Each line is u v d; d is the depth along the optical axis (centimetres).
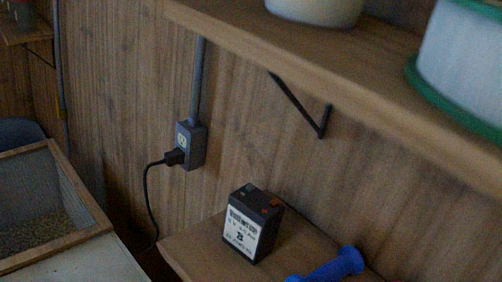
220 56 70.6
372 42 33.5
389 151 49.4
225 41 31.2
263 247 52.7
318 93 25.5
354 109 23.7
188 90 81.8
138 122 105.6
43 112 205.8
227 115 73.7
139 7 88.8
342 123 54.0
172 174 98.1
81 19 121.3
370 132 50.9
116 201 140.8
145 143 105.7
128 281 88.7
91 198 108.7
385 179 51.0
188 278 50.3
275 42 28.1
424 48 25.8
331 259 57.0
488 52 19.3
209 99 76.8
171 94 87.6
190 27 34.4
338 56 27.7
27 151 122.4
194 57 76.9
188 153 79.1
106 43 109.3
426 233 48.0
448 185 44.1
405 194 49.1
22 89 215.2
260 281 51.5
